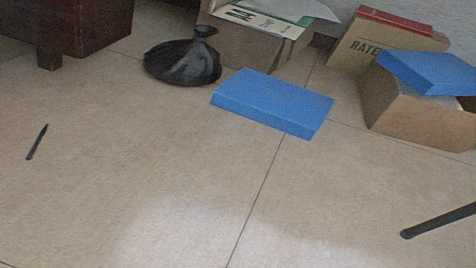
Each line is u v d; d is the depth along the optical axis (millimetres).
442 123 1034
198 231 680
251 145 929
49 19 849
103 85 1003
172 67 1026
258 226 721
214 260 637
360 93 1302
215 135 930
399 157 1033
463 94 1070
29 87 924
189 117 969
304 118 1000
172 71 1032
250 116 1018
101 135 837
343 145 1020
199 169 817
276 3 1270
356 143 1043
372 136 1094
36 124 819
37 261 566
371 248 737
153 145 848
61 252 587
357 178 913
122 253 610
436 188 951
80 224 637
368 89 1231
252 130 983
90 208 669
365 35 1324
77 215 651
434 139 1085
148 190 735
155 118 933
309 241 717
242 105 999
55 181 701
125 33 1058
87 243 610
